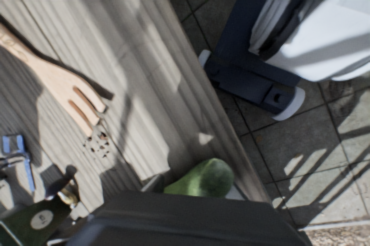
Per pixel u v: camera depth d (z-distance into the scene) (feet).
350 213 2.839
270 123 2.745
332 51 0.605
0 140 0.771
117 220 0.182
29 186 0.837
